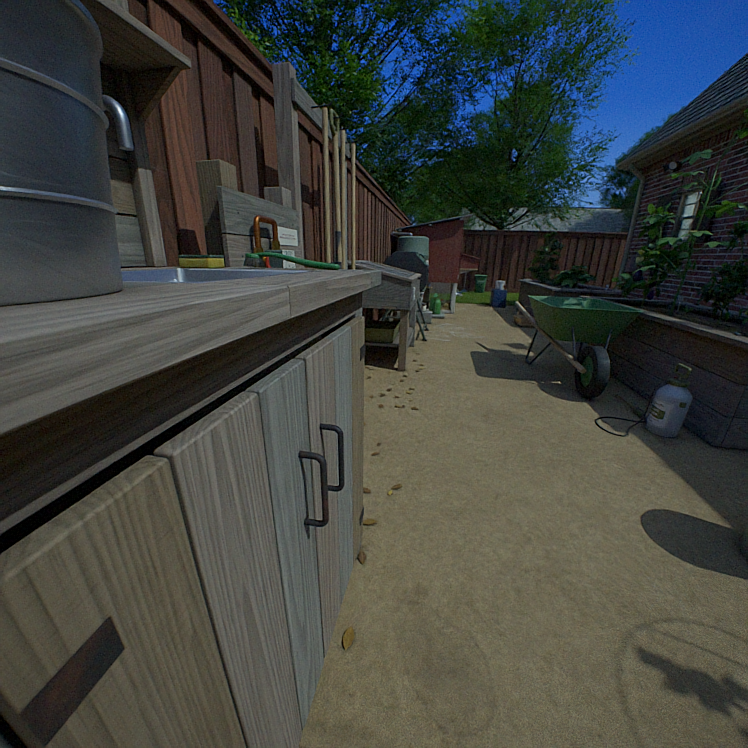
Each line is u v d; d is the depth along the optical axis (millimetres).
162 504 222
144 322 175
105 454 202
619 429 1961
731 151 4074
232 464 302
